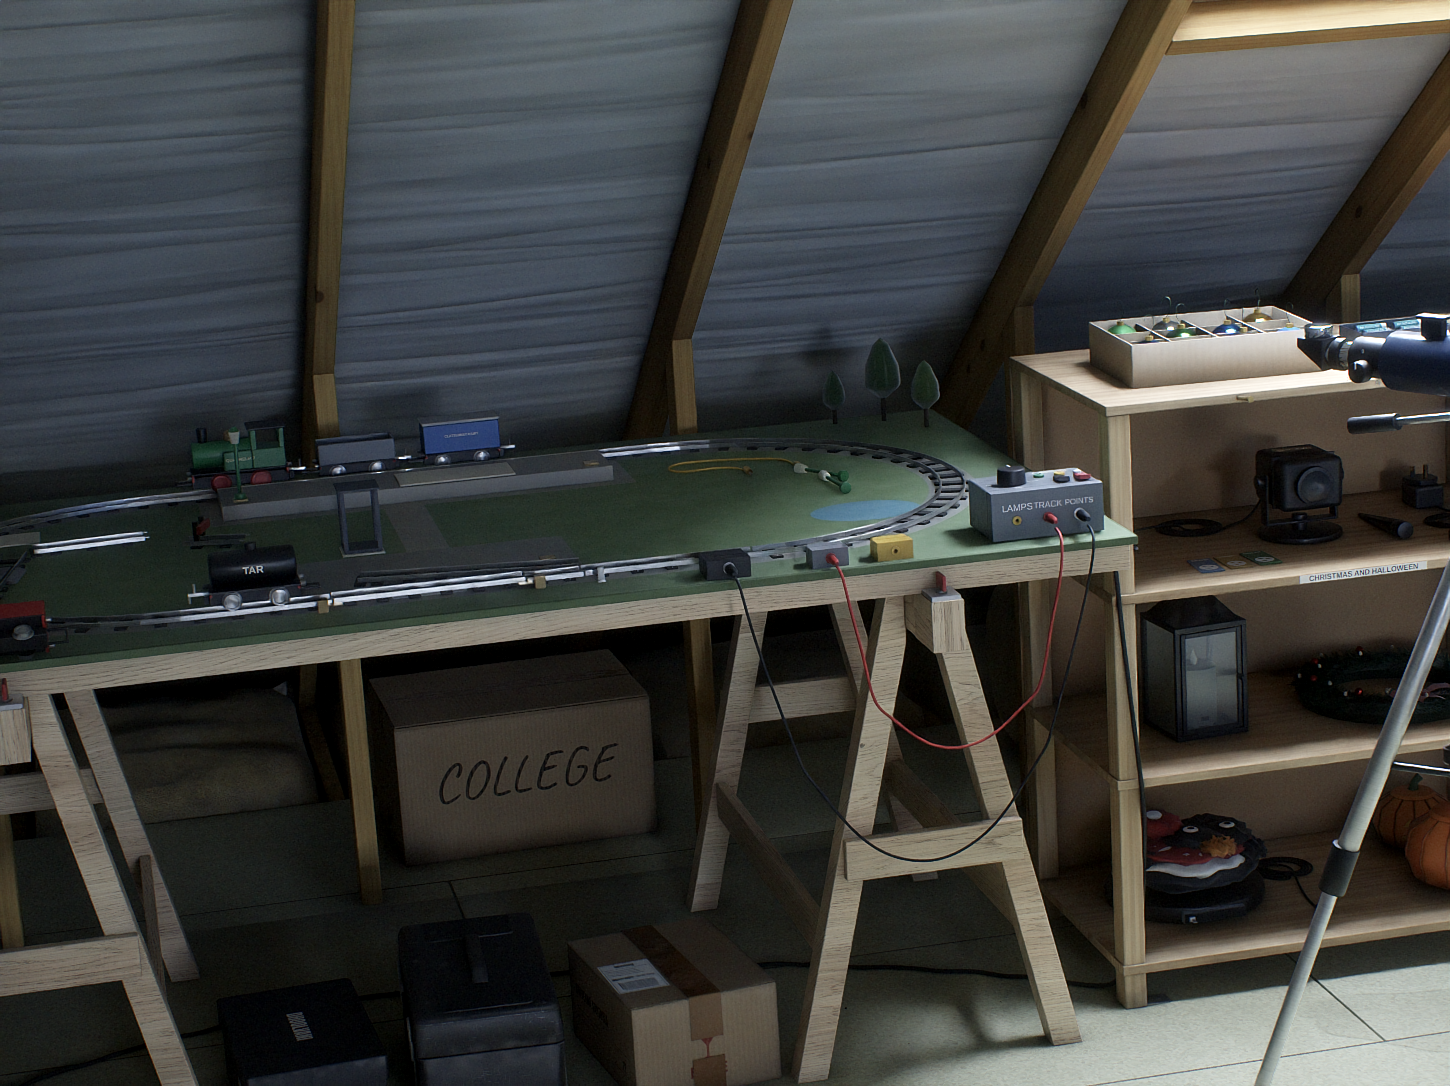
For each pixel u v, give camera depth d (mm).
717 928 4530
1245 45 4453
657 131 4582
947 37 4463
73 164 4364
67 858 5492
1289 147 5001
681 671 6286
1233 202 5157
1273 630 4919
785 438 4856
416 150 4505
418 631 3970
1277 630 4920
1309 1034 4384
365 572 4146
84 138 4303
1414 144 4948
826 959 4290
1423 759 5030
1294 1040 4366
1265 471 4623
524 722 5330
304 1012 4383
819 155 4739
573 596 3985
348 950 4951
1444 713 4615
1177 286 5441
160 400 5141
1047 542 4116
